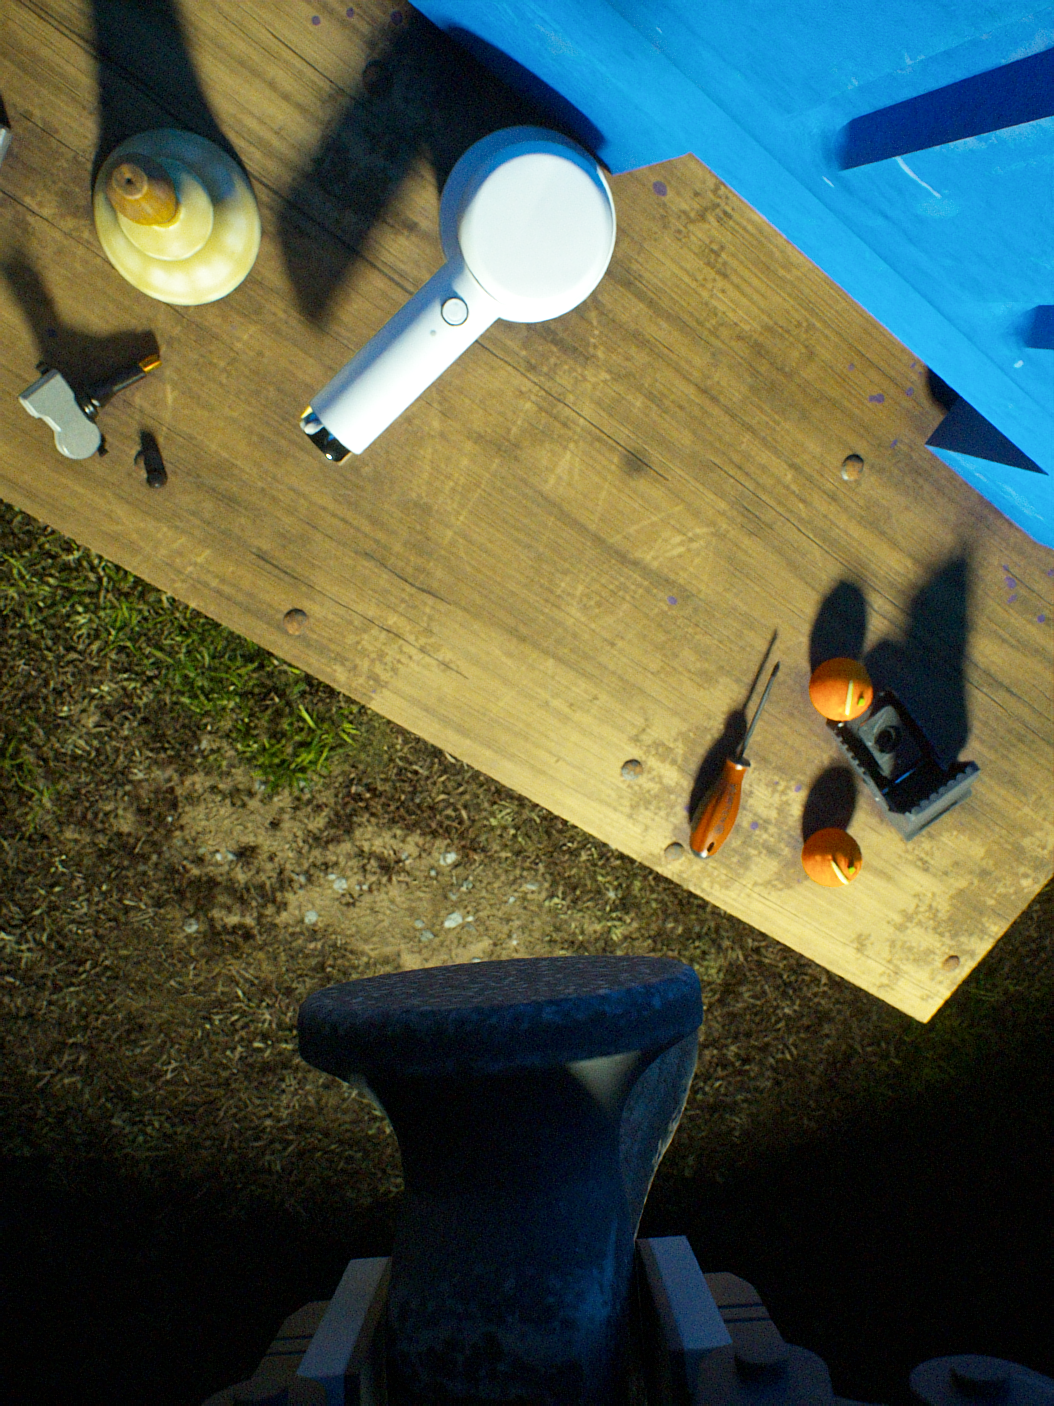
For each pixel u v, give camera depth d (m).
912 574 0.692
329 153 0.541
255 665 1.206
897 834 0.765
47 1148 1.394
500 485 0.619
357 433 0.533
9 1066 1.346
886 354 0.635
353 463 0.599
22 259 0.532
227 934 1.328
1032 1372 0.093
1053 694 0.747
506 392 0.601
